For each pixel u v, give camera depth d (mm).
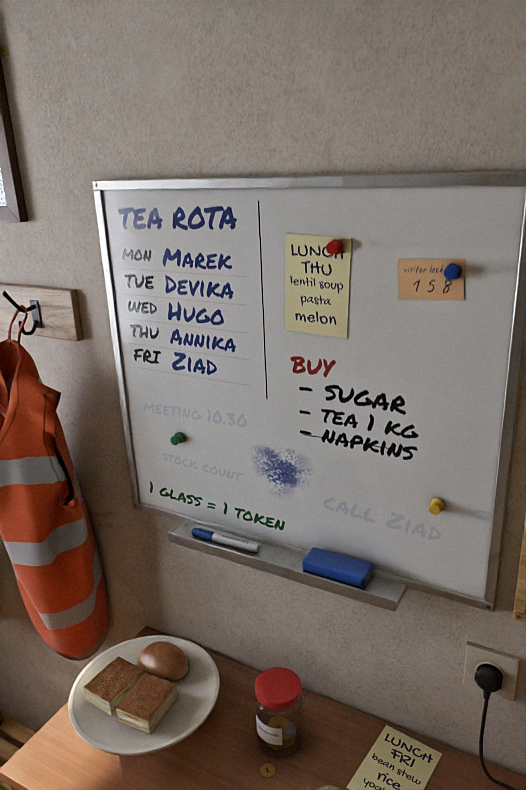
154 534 1338
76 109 1081
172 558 1335
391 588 1034
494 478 915
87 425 1330
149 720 1059
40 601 1314
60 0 1026
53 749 1138
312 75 869
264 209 955
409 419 950
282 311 996
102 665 1218
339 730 1152
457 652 1061
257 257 987
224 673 1288
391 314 911
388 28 804
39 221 1208
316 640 1209
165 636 1282
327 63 855
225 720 1181
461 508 956
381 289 906
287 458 1085
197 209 1012
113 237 1114
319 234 925
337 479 1049
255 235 976
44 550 1270
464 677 1058
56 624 1345
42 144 1143
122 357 1198
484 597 981
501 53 753
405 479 987
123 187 1062
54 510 1287
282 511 1129
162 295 1103
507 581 973
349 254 911
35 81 1104
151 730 1069
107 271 1140
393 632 1113
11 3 1075
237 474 1152
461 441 921
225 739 1143
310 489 1083
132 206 1072
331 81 860
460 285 849
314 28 848
